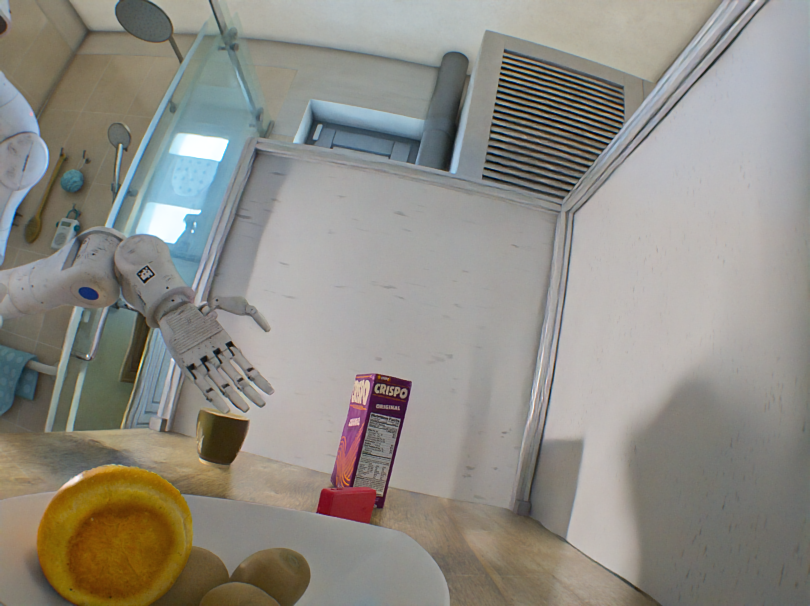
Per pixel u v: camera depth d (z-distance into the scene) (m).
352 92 1.700
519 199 1.006
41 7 1.358
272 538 0.296
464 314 0.981
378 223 1.013
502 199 1.024
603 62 1.490
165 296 0.549
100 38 1.700
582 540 0.610
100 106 1.625
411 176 1.011
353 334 0.961
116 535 0.165
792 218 0.333
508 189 1.009
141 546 0.172
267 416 0.925
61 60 1.608
